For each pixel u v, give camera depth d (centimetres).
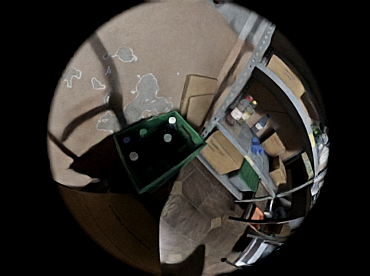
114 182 36.1
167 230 35.3
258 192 55.8
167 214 45.0
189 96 48.2
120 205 17.4
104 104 18.2
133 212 21.6
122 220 11.1
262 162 38.2
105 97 16.9
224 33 17.7
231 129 44.1
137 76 21.7
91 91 10.3
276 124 39.5
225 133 42.5
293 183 17.6
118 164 48.9
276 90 18.8
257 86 39.3
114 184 33.1
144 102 34.3
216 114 40.9
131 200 29.8
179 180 65.6
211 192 66.3
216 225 45.0
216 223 46.6
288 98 12.1
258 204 46.6
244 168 57.3
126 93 23.6
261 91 38.8
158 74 27.6
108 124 25.1
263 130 50.9
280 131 38.0
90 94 10.5
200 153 73.7
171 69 29.5
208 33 17.0
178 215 46.8
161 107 46.1
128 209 20.2
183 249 23.2
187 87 41.2
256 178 54.8
